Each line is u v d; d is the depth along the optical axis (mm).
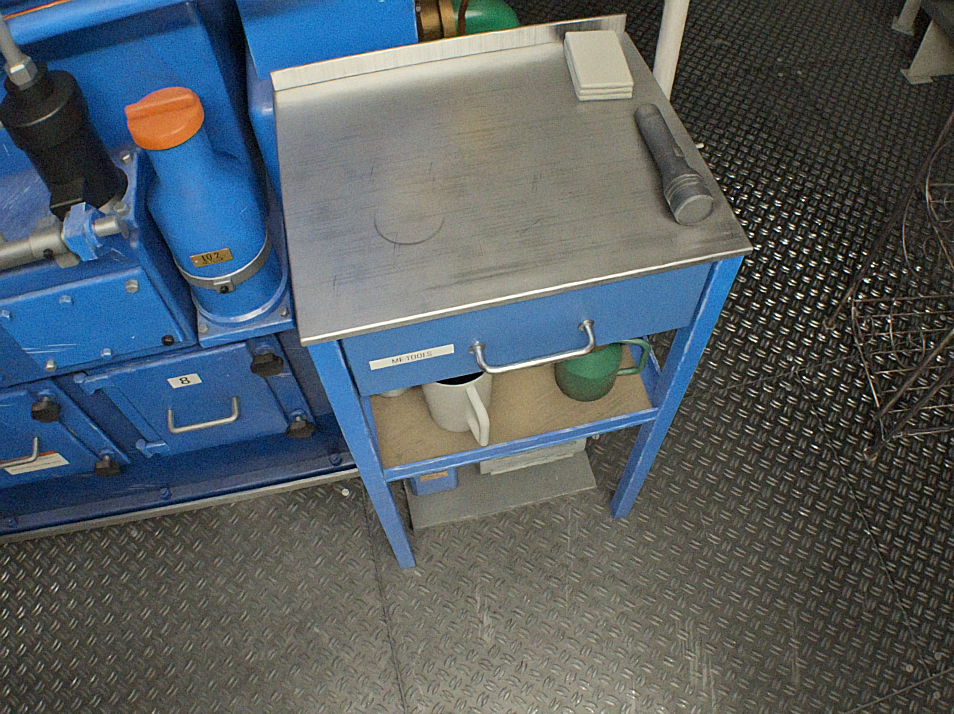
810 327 1707
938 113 2110
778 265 1806
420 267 758
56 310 908
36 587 1426
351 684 1327
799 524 1456
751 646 1332
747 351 1679
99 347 993
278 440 1532
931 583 1367
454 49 925
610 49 899
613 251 762
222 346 1187
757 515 1472
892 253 1818
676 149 787
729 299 1757
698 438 1570
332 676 1335
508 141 851
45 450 1312
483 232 780
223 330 1048
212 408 1320
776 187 1945
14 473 1357
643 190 805
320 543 1477
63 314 918
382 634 1377
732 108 2116
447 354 813
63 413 1246
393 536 1261
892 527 1438
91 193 832
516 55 936
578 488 1470
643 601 1392
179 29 846
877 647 1309
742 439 1564
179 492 1603
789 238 1851
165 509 1490
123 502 1592
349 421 881
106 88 885
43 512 1579
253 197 944
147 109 787
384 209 802
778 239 1850
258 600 1416
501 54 938
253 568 1451
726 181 1960
